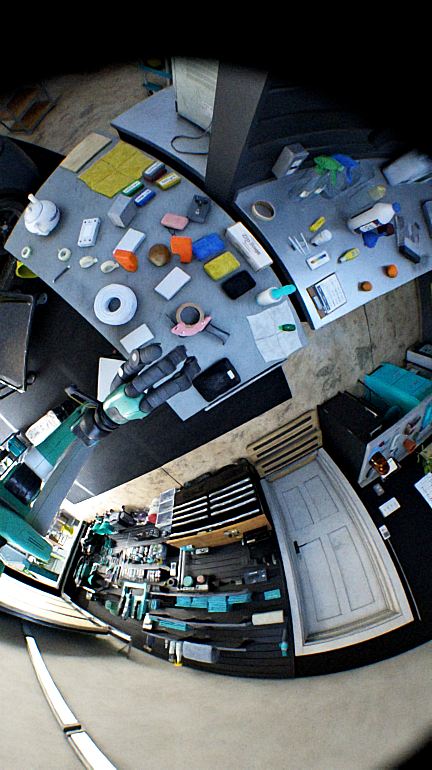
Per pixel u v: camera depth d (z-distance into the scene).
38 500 0.512
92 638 1.159
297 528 1.362
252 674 0.448
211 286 0.403
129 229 0.242
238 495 1.630
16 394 1.687
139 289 0.433
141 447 2.094
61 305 1.009
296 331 0.440
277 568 1.126
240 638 0.802
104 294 0.408
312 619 0.601
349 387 1.123
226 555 1.623
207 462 2.148
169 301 0.462
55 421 1.526
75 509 3.710
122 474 2.487
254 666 0.506
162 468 2.316
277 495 1.816
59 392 1.663
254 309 0.431
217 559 1.659
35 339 1.217
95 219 0.192
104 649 0.944
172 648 0.898
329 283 0.236
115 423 0.315
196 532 1.671
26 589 1.536
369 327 0.603
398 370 0.531
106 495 2.973
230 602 0.999
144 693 0.341
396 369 0.554
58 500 0.580
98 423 0.303
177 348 0.190
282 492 1.787
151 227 0.247
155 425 1.862
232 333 0.515
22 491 0.359
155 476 2.433
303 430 1.543
